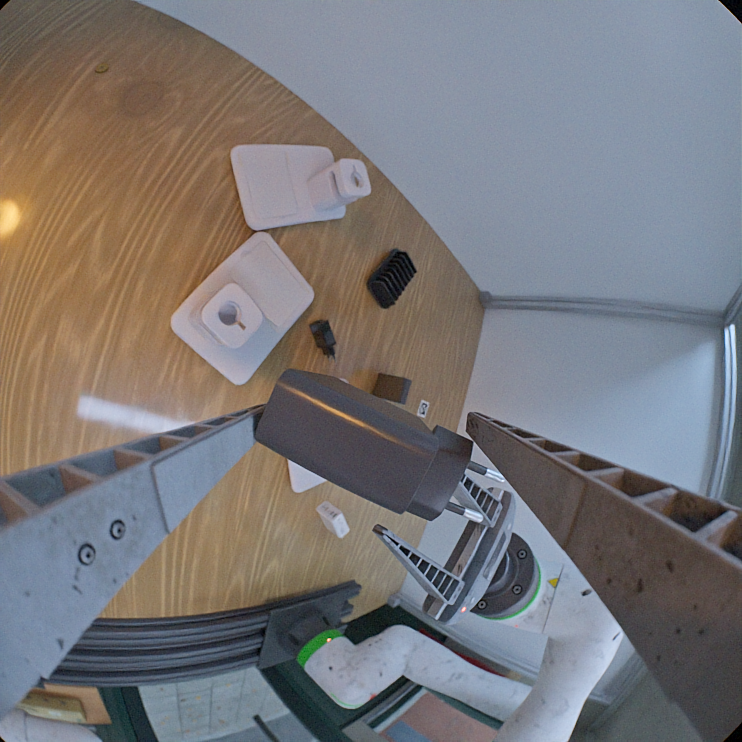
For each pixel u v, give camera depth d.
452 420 0.986
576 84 0.211
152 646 0.300
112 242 0.265
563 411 0.782
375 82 0.343
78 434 0.262
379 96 0.373
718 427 0.401
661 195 0.296
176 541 0.371
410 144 0.478
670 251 0.397
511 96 0.291
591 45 0.134
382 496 0.085
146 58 0.185
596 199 0.411
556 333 0.857
